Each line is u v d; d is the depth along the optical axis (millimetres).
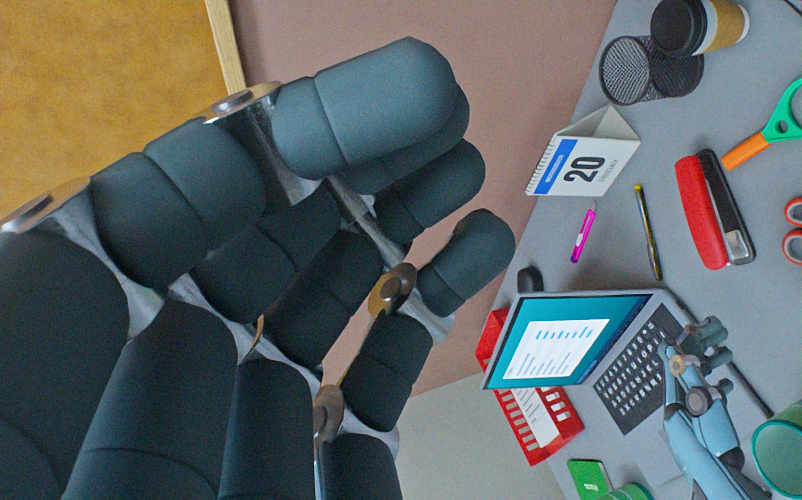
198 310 60
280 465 61
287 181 55
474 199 840
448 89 54
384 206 93
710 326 385
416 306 97
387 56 52
